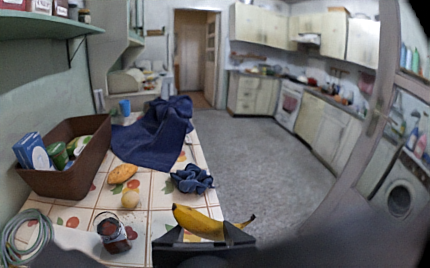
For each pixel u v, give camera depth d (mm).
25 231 272
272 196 1302
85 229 330
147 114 862
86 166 430
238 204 1264
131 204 383
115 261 270
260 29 2155
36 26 266
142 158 595
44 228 291
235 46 2602
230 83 2905
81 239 303
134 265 268
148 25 2323
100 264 73
